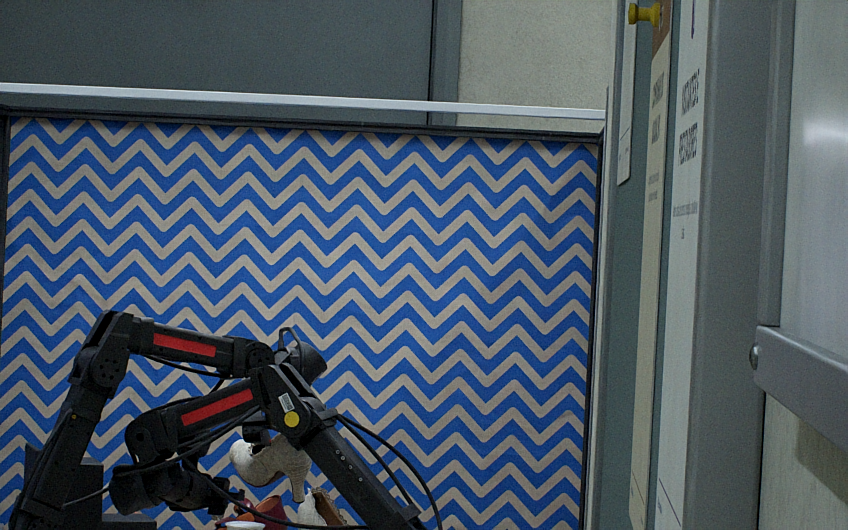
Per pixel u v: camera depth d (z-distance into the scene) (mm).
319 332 4523
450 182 4507
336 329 4521
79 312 4542
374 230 4515
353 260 4517
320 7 4818
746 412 541
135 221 4534
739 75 540
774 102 453
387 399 4519
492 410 4511
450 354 4513
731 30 540
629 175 1207
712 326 541
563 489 4508
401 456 3640
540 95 4796
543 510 4510
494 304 4507
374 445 4522
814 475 438
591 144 4494
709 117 541
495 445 4512
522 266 4504
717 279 541
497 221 4504
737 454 541
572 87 4793
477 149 4503
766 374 438
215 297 4530
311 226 4520
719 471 542
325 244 4519
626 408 1098
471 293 4509
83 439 3582
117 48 4842
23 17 4851
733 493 541
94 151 4535
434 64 4797
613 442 1265
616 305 1339
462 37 4802
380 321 4517
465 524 4517
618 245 1359
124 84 4842
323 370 3771
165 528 4543
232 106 4831
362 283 4517
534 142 4498
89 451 4547
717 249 541
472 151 4504
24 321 4547
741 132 540
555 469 4508
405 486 4521
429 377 4515
